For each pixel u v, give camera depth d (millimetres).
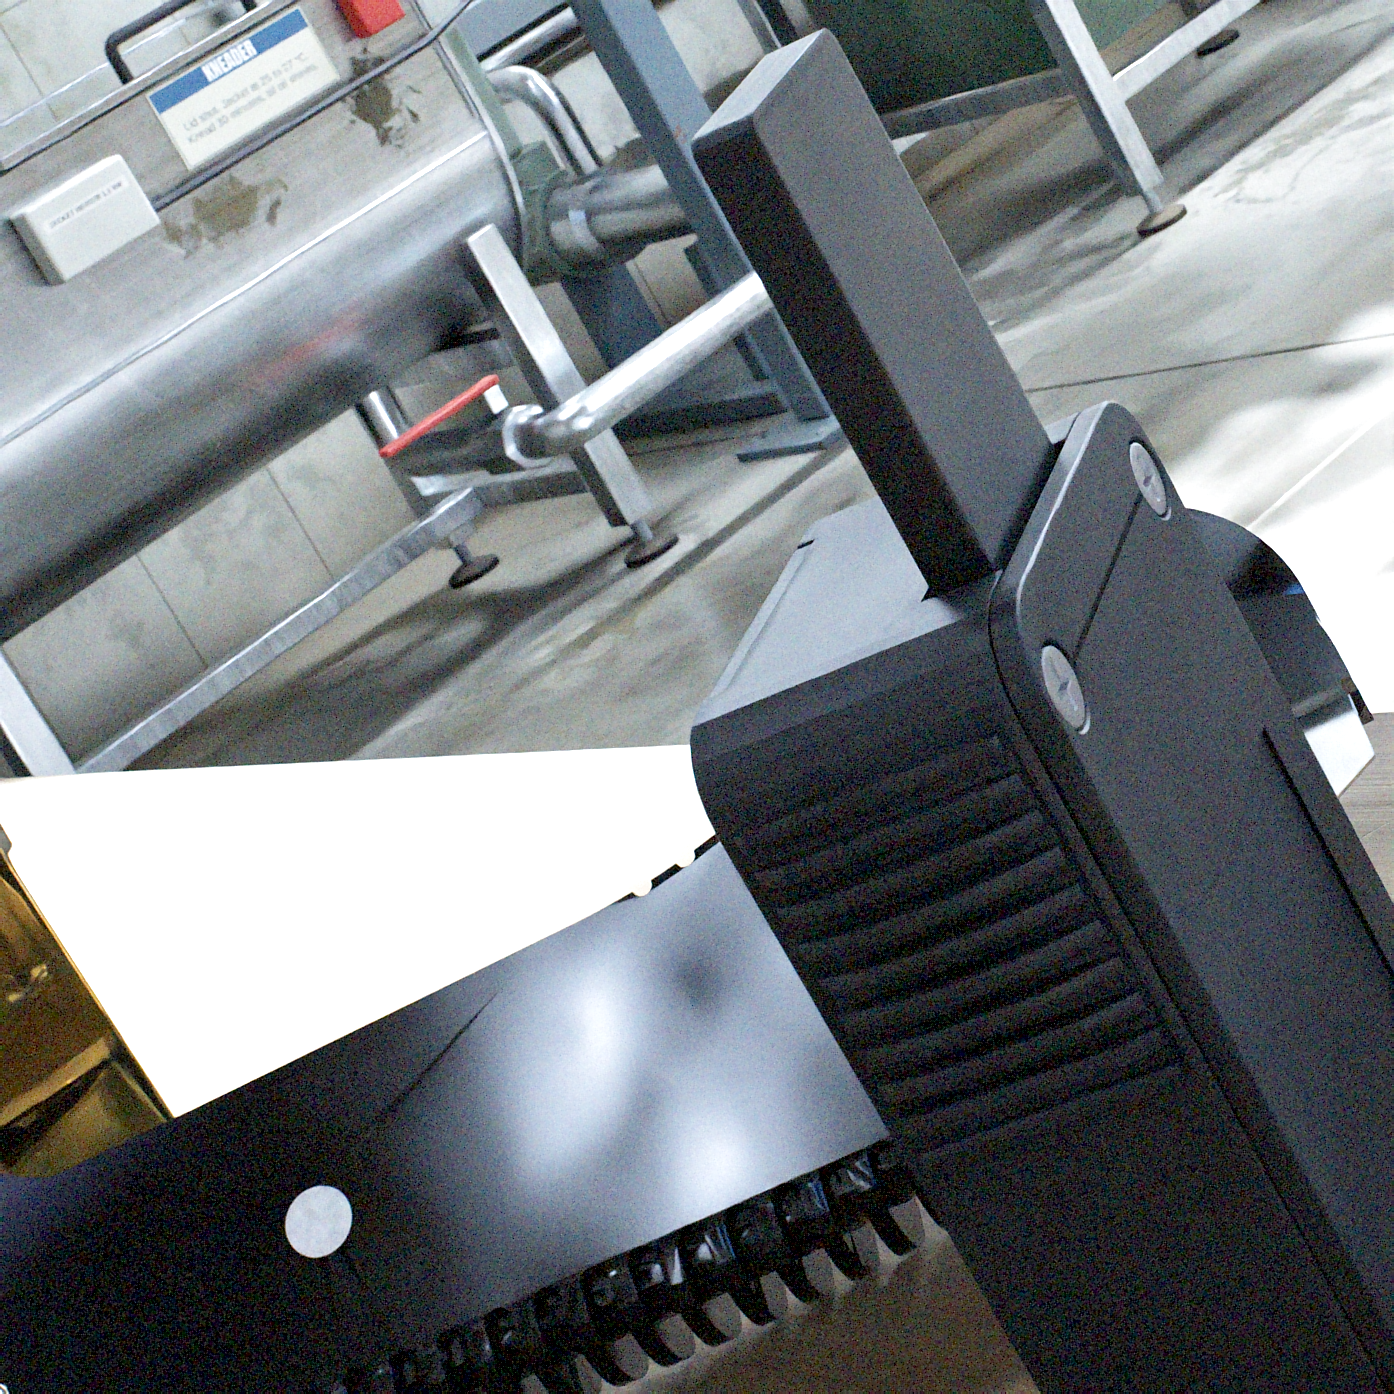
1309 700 298
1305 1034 168
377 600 4476
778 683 159
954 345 165
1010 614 154
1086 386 3861
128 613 4434
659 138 4117
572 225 4488
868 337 156
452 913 430
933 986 157
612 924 302
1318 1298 162
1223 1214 161
